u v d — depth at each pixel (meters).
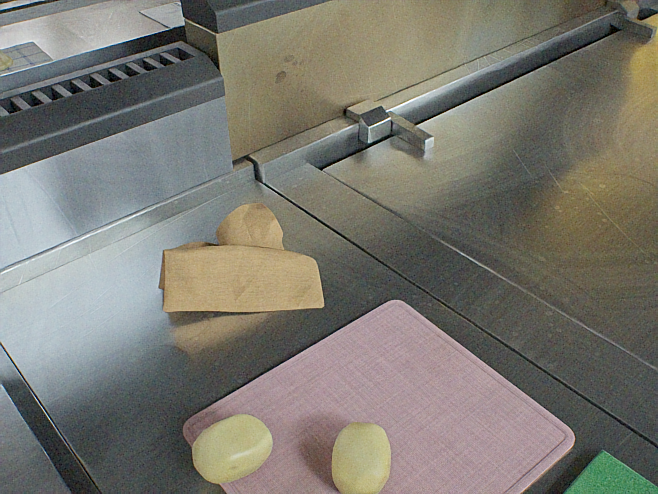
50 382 0.654
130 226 0.839
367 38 0.995
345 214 0.878
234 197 0.912
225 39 0.826
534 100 1.143
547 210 0.882
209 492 0.559
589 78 1.213
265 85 0.905
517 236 0.837
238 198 0.910
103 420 0.618
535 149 1.010
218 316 0.726
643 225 0.854
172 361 0.675
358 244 0.826
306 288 0.744
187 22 0.854
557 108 1.118
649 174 0.951
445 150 1.009
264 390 0.639
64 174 0.749
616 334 0.701
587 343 0.691
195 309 0.718
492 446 0.588
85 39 1.406
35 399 0.638
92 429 0.610
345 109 1.036
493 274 0.779
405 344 0.686
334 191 0.922
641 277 0.773
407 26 1.042
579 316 0.723
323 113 1.007
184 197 0.876
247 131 0.922
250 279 0.728
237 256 0.723
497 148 1.013
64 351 0.687
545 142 1.026
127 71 0.820
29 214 0.743
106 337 0.702
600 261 0.797
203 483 0.565
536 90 1.174
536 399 0.634
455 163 0.979
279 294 0.735
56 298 0.751
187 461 0.582
